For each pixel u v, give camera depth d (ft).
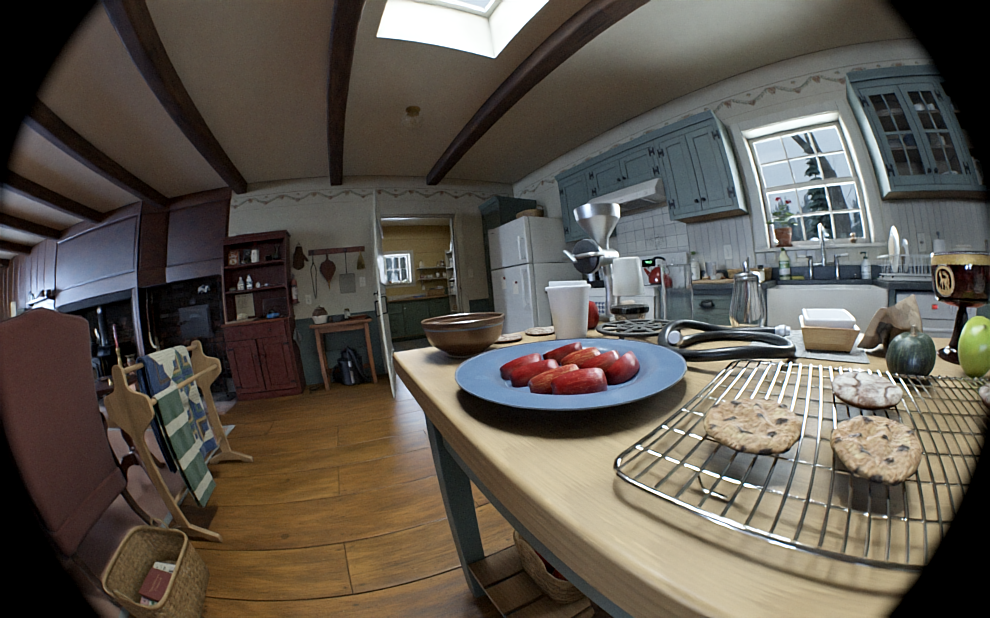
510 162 11.004
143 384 1.863
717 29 2.615
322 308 9.185
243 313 7.721
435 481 4.150
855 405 0.264
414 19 3.778
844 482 0.170
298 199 9.186
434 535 2.878
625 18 3.140
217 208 7.456
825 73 1.686
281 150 6.734
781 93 3.030
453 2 3.965
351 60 3.684
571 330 1.779
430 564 2.357
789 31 1.555
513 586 1.517
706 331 1.388
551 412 0.806
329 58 3.410
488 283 12.949
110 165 2.256
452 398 0.990
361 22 3.003
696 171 5.125
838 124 2.216
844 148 2.339
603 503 0.394
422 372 1.353
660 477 0.424
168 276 6.454
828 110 2.128
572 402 0.689
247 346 7.493
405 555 2.476
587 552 0.319
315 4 2.180
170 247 6.432
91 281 3.647
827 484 0.197
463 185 12.530
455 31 4.223
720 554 0.204
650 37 3.539
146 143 2.916
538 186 11.987
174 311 6.903
